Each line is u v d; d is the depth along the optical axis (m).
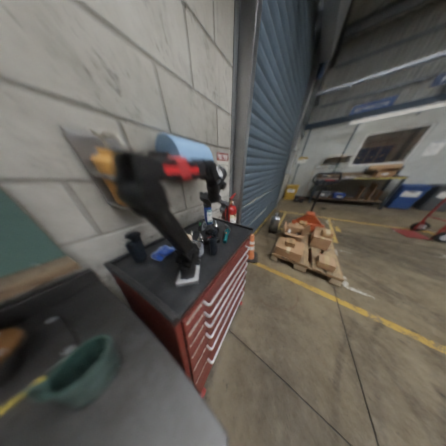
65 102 0.461
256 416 0.870
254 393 0.929
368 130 4.328
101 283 0.590
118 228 0.624
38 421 0.328
